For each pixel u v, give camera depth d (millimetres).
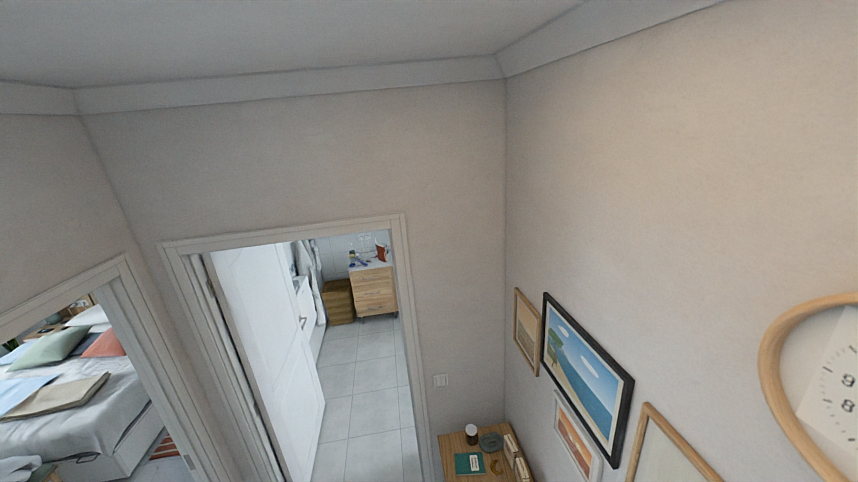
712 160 505
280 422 1953
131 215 1242
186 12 512
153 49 694
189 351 1481
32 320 877
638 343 720
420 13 627
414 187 1353
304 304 2912
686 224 564
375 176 1315
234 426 1648
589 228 844
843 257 371
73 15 482
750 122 446
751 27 431
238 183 1253
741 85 451
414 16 642
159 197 1232
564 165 924
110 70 845
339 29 680
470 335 1668
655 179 617
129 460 2478
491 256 1520
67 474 2366
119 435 2329
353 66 1097
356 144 1261
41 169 961
